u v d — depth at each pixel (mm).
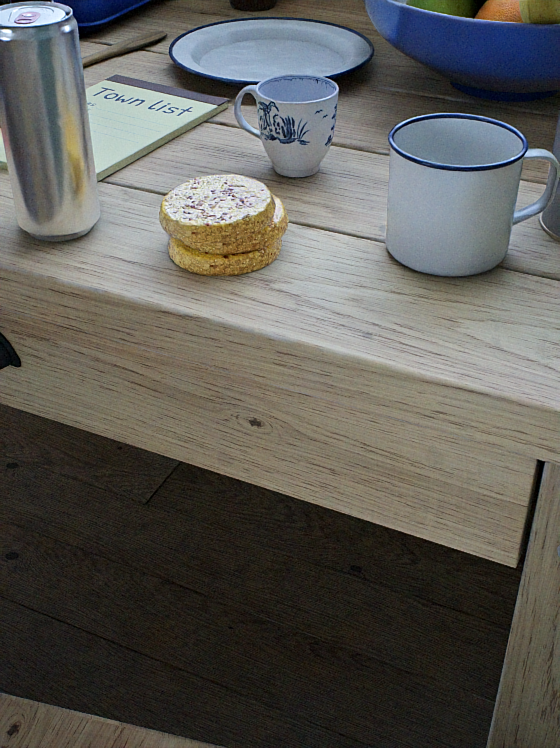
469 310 602
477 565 1438
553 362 557
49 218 656
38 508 1534
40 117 615
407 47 831
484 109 872
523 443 543
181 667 1293
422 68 960
